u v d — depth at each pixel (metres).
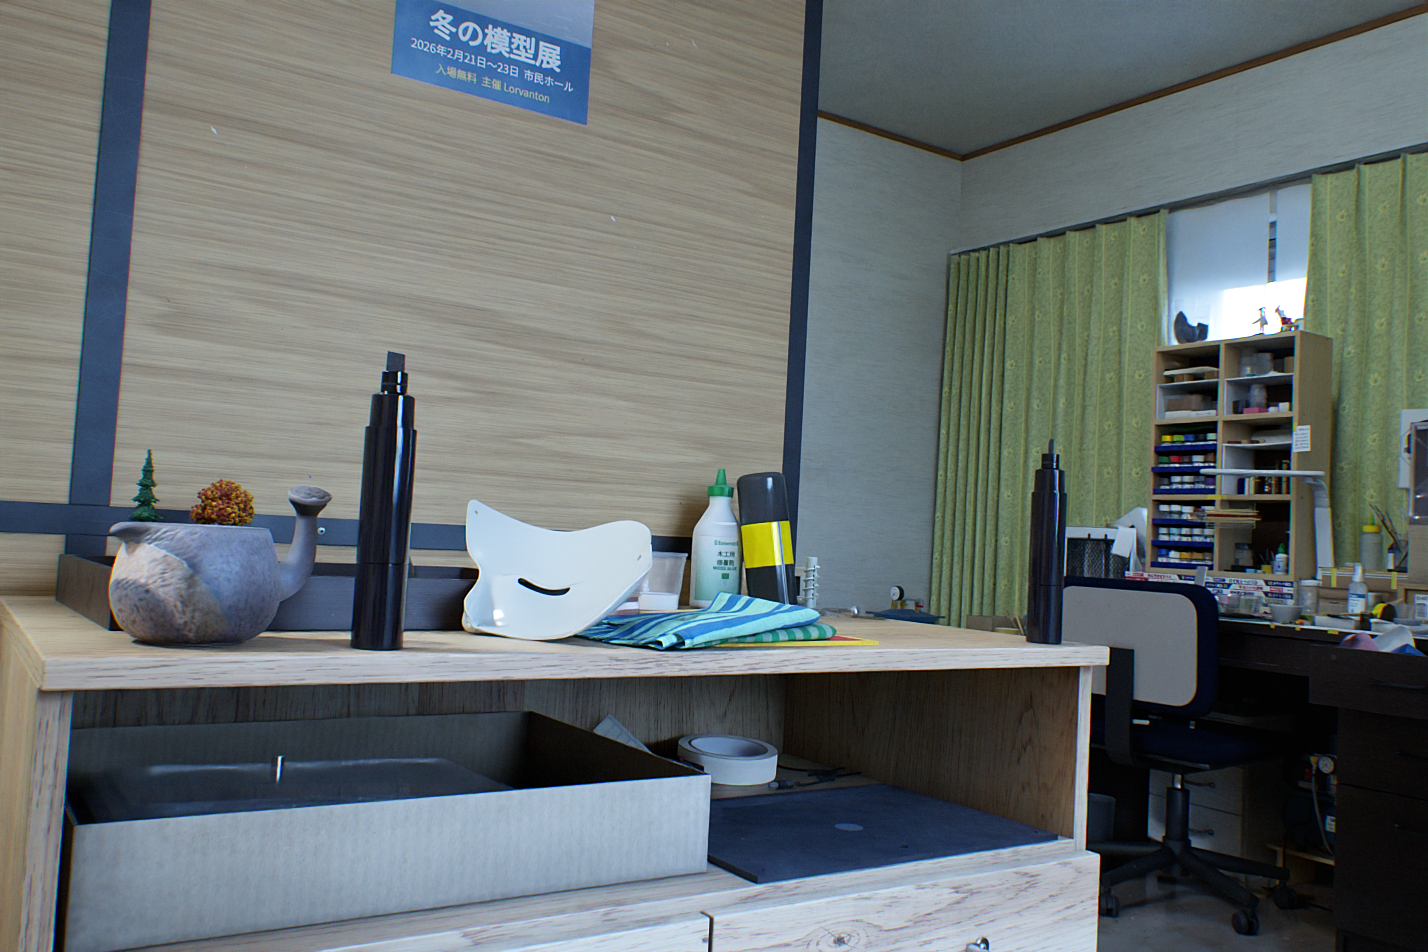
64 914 0.630
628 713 1.244
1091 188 4.165
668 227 1.299
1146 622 2.713
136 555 0.640
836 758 1.277
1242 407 3.221
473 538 0.880
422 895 0.734
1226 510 3.200
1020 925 0.947
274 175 1.066
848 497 4.354
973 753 1.114
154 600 0.632
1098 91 3.985
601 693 1.227
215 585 0.641
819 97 4.174
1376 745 2.436
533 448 1.204
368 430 0.690
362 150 1.111
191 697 1.006
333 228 1.095
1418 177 3.173
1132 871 2.774
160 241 1.012
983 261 4.455
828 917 0.837
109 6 0.993
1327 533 3.036
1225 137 3.738
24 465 0.953
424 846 0.735
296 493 0.715
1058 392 4.085
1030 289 4.289
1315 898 2.966
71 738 0.897
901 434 4.506
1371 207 3.274
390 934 0.689
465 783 0.910
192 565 0.637
